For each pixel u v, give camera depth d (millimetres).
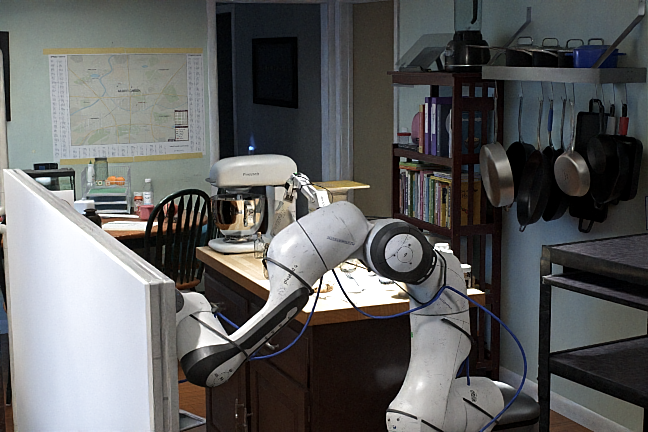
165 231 5888
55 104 6605
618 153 4282
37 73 6538
